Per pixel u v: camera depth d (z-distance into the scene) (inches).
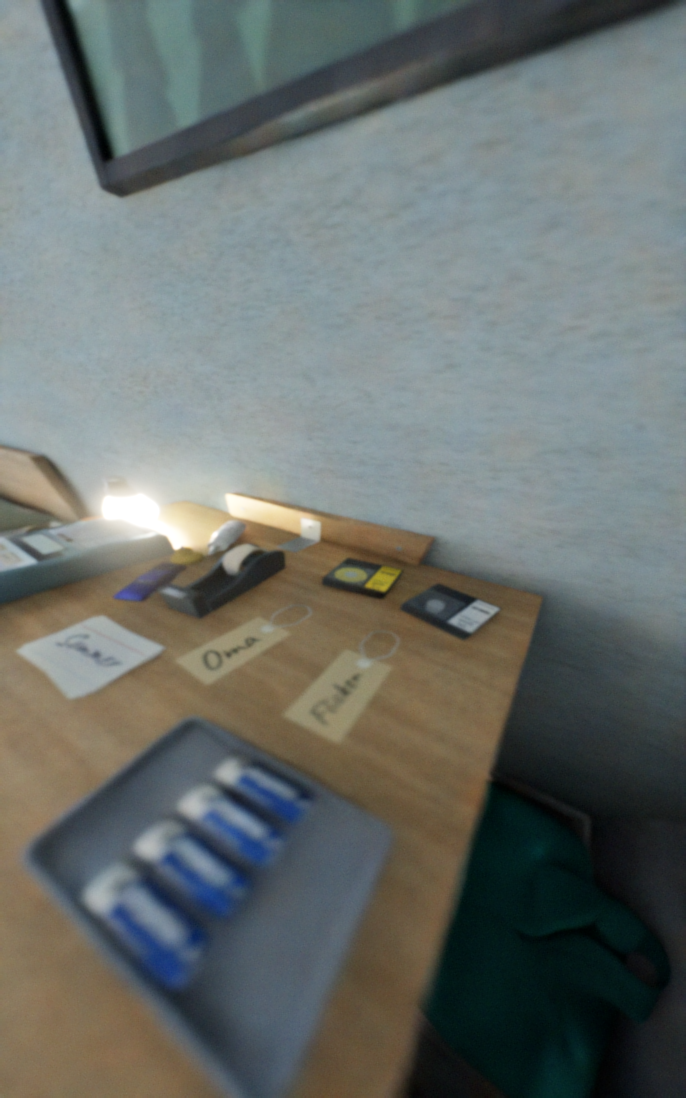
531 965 18.68
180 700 8.12
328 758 7.00
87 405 20.92
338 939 4.55
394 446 12.33
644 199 6.16
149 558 14.44
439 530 14.10
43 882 4.77
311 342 11.11
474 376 9.49
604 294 7.21
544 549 12.29
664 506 9.45
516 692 20.00
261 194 8.94
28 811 5.86
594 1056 15.16
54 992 4.13
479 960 18.77
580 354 8.07
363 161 7.58
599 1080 16.36
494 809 25.79
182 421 17.40
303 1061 3.78
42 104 10.01
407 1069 17.59
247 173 8.77
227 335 12.48
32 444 30.41
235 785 6.08
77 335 16.67
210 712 7.86
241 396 14.24
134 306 13.66
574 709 18.35
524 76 5.88
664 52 5.17
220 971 4.30
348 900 4.96
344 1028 4.00
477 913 20.53
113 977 4.25
